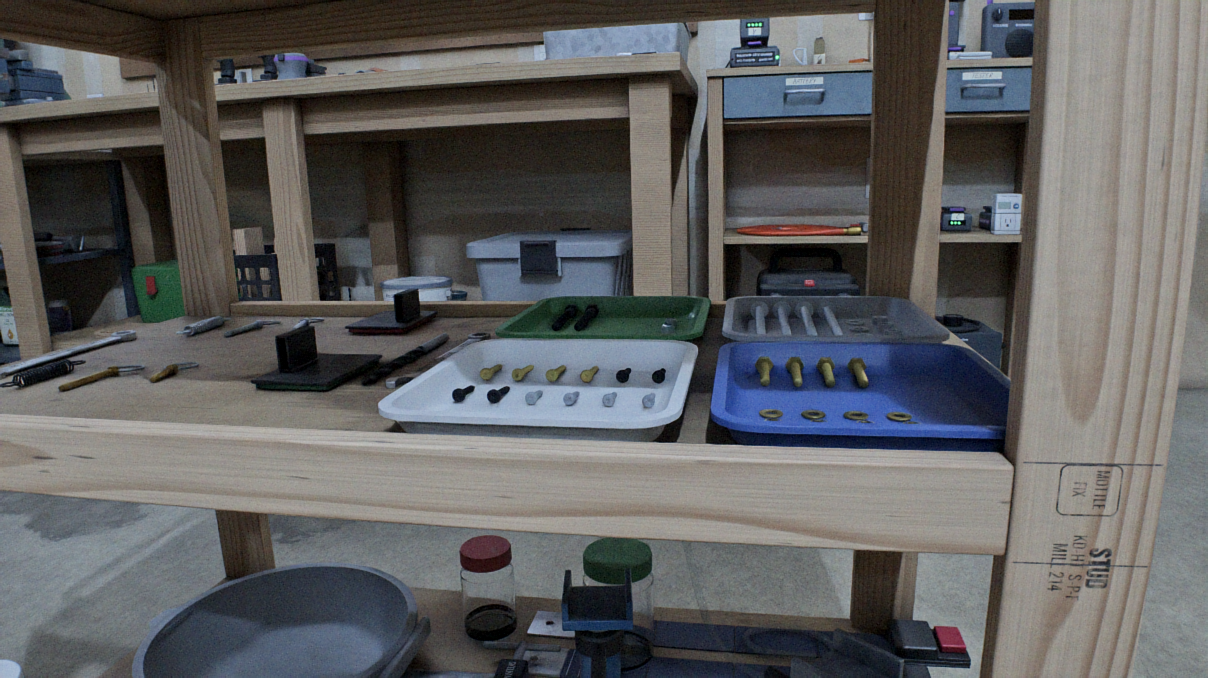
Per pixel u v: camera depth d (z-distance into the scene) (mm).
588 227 2350
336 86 1741
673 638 789
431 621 835
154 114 1929
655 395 474
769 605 1128
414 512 381
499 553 782
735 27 2150
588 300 766
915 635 744
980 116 1783
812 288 1898
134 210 2525
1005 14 1847
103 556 1321
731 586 1186
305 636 791
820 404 454
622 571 710
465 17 739
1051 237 299
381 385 539
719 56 2175
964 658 718
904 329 646
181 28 796
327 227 2512
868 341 546
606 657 559
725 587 1183
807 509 342
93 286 2739
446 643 794
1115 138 287
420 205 2436
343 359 585
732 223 2267
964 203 2134
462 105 1775
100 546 1359
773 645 770
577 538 1364
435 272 2474
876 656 474
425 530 1410
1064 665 335
